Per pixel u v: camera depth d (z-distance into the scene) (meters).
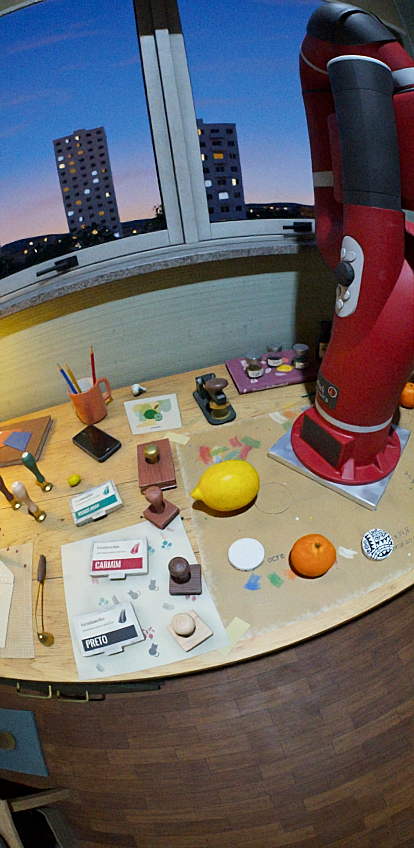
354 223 0.275
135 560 0.392
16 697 0.647
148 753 0.541
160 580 0.380
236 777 0.458
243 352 0.820
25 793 0.277
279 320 0.783
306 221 0.697
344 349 0.373
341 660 0.752
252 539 0.405
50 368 0.704
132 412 0.602
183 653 0.297
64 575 0.388
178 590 0.351
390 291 0.303
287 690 0.705
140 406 0.597
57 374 0.720
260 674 0.767
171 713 0.672
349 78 0.140
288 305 0.760
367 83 0.135
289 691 0.701
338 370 0.394
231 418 0.620
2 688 0.663
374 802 0.247
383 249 0.271
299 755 0.497
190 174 0.566
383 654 0.725
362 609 0.307
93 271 0.637
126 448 0.595
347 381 0.387
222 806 0.358
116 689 0.532
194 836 0.239
